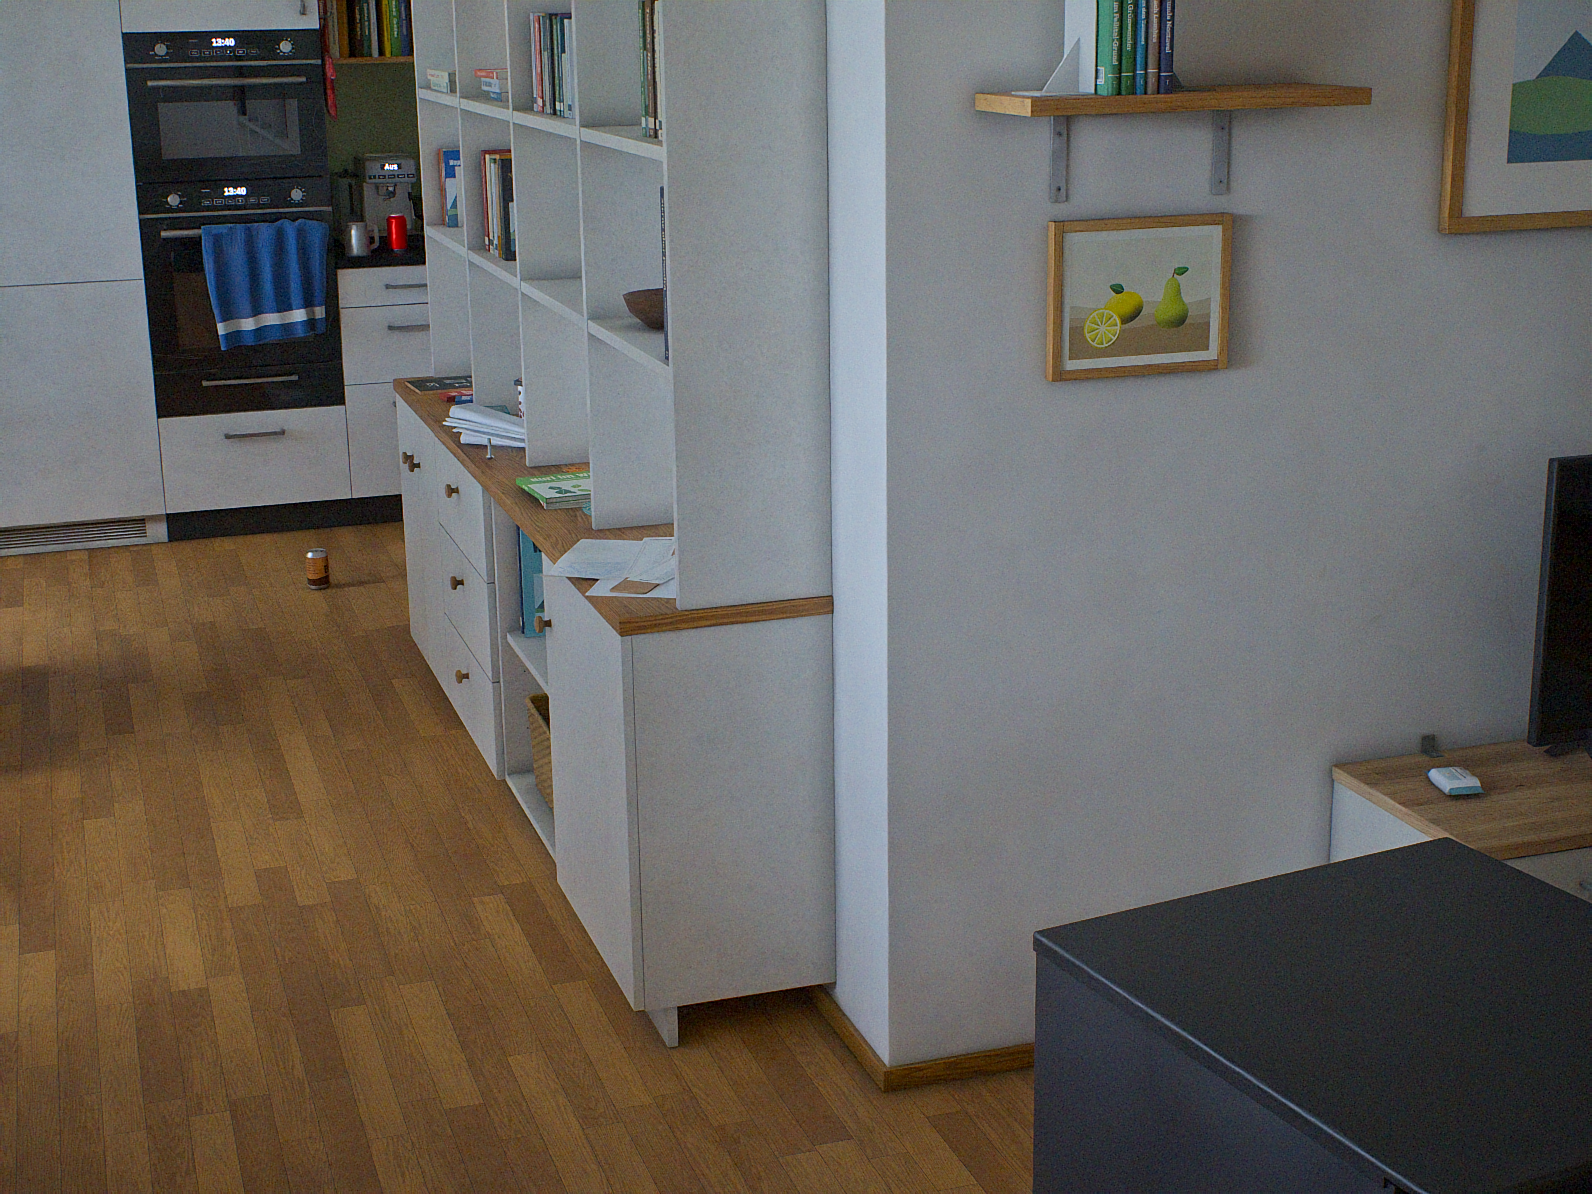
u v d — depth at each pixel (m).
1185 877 3.715
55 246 6.953
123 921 4.342
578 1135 3.506
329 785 5.065
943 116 3.254
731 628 3.621
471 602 4.935
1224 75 3.376
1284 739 3.709
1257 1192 2.252
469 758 5.228
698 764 3.663
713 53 3.379
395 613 6.451
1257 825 3.734
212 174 7.045
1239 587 3.608
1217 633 3.617
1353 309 3.546
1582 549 3.577
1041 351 3.396
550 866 4.579
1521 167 3.554
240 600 6.616
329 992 4.020
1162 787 3.657
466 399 5.370
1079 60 3.184
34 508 7.129
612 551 3.965
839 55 3.381
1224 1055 2.273
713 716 3.650
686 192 3.419
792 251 3.495
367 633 6.256
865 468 3.450
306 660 6.013
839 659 3.661
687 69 3.372
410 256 7.283
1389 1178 2.055
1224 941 2.540
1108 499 3.494
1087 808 3.623
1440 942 2.528
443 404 5.395
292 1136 3.517
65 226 6.947
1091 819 3.630
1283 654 3.666
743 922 3.761
